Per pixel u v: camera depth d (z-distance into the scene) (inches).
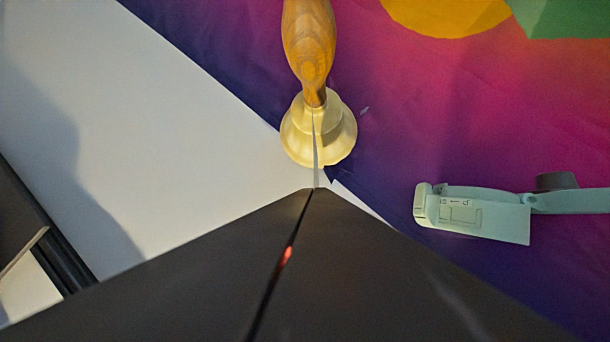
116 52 11.01
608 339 6.80
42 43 11.71
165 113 10.08
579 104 8.01
